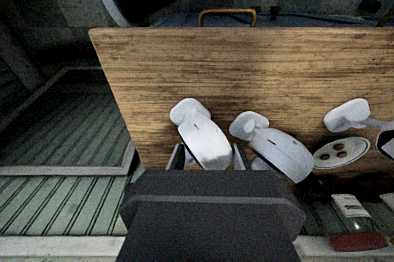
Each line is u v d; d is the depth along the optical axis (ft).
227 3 2.480
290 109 0.770
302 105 0.753
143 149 0.985
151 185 0.313
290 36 0.549
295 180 0.524
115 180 1.611
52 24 2.673
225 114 0.791
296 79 0.661
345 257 1.151
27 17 2.605
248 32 0.542
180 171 0.344
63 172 1.623
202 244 0.217
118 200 1.451
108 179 1.622
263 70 0.633
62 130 2.038
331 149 0.957
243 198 0.272
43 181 1.602
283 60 0.606
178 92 0.703
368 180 1.175
